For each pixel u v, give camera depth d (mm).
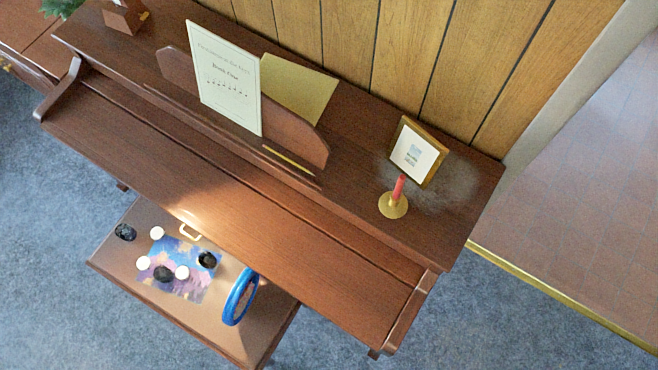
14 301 2117
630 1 761
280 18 1411
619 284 2106
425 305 2083
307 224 1478
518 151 1260
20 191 2325
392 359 1998
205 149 1567
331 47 1384
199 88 1379
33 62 1722
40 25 1789
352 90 1441
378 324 1357
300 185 1338
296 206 1483
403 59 1238
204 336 1570
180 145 1594
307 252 1443
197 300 1615
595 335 2024
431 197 1302
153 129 1619
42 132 2453
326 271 1419
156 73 1476
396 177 1326
